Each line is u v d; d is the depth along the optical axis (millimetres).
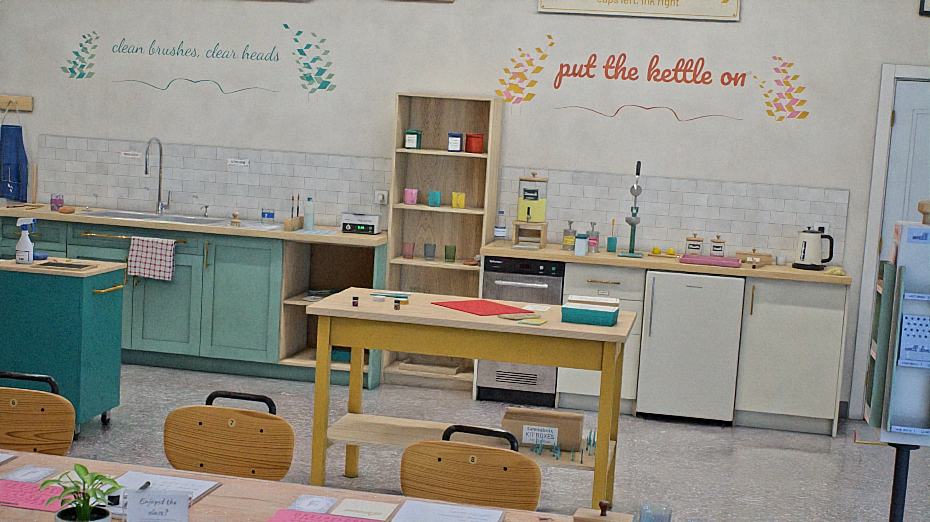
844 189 7710
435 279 8219
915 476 6576
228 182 8428
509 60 8011
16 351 6270
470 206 8129
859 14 7596
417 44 8110
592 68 7920
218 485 3108
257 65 8321
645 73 7863
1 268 6237
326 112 8265
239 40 8327
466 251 8163
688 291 7349
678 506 5806
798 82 7699
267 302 7884
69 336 6209
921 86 7574
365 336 5325
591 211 8000
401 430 5645
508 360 5221
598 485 5190
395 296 5696
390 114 8187
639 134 7906
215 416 3631
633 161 7929
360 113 8224
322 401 5375
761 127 7765
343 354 8031
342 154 8273
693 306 7352
